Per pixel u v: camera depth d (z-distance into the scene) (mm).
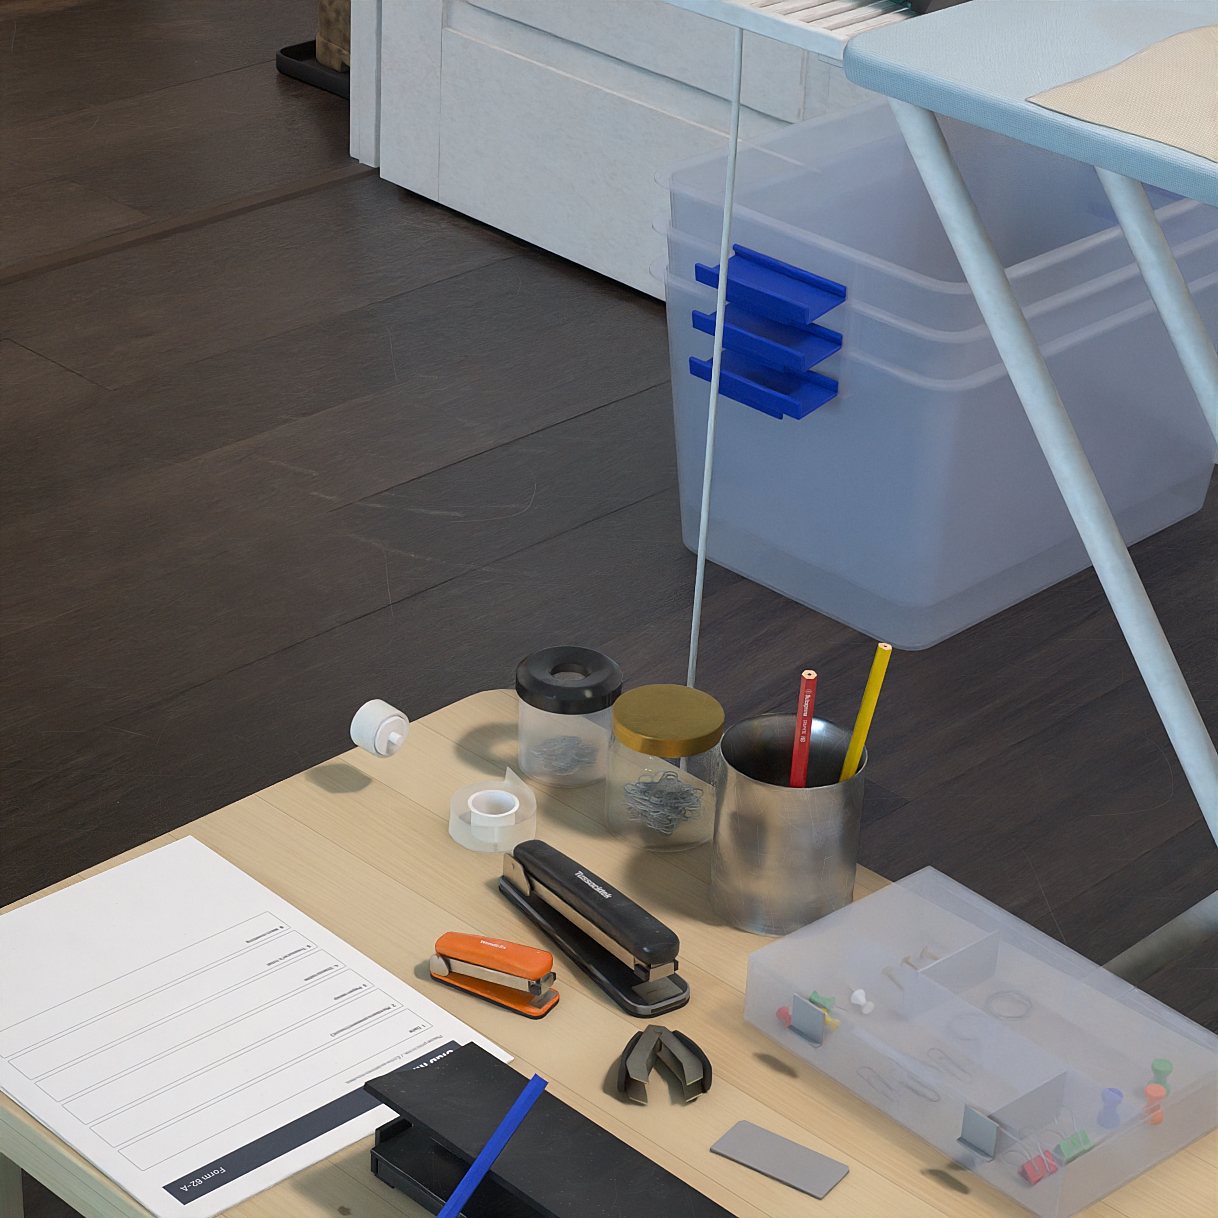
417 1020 1644
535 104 3739
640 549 3134
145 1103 1571
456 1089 1506
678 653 2946
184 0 4666
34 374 3445
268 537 3120
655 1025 1628
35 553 3067
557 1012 1660
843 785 1694
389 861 1782
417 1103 1481
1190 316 1901
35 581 3016
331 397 3424
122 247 3781
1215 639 3018
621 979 1676
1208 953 2538
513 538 3143
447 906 1744
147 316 3600
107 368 3466
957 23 1743
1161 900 2605
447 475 3264
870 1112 1594
